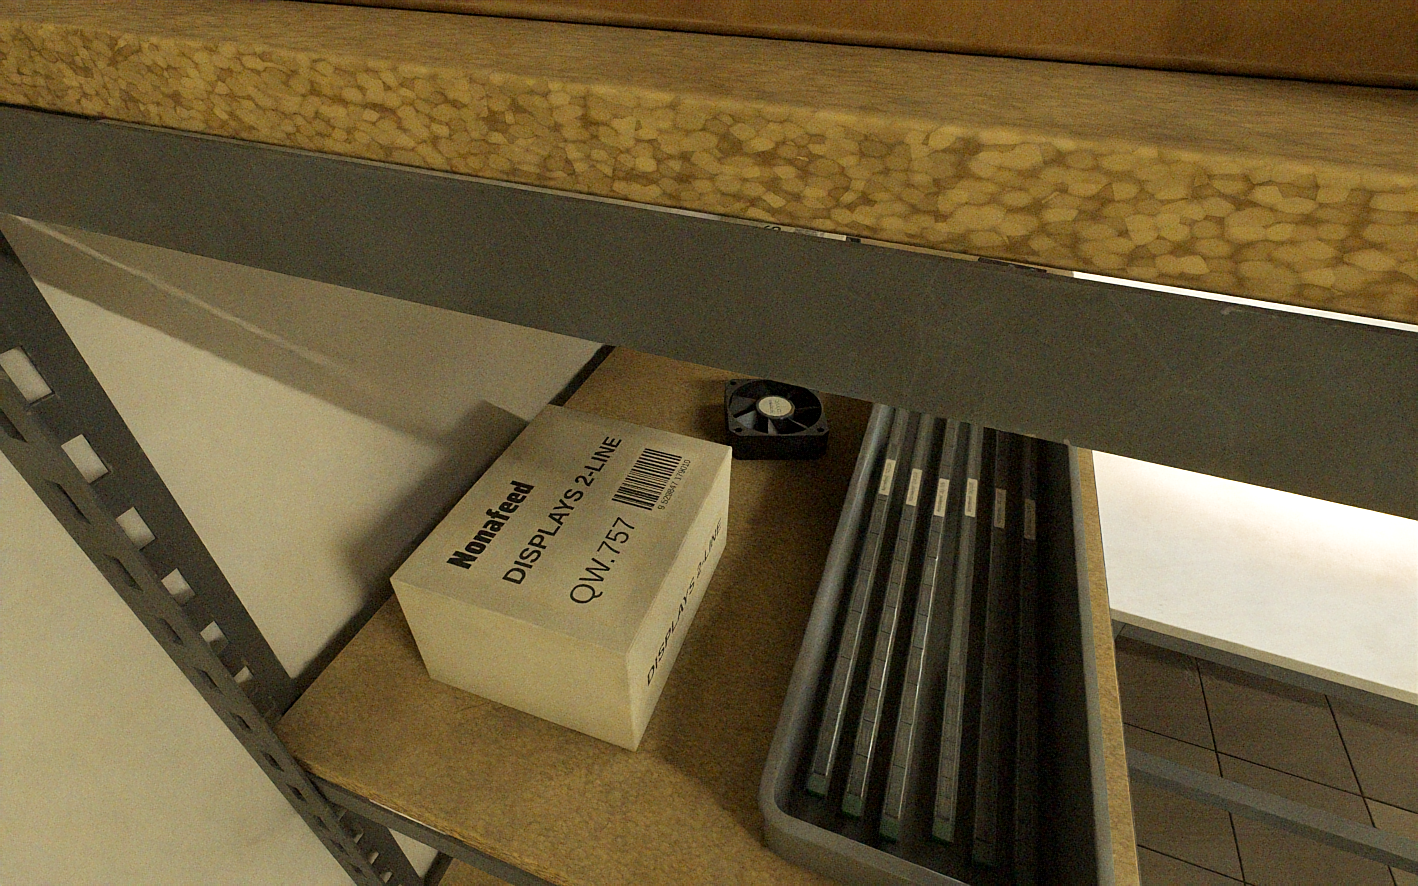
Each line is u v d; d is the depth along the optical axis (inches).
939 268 3.57
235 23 4.96
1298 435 3.44
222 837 15.46
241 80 4.52
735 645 16.59
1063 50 4.38
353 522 17.03
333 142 4.56
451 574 13.58
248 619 13.67
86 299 10.49
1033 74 4.15
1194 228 3.15
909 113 3.38
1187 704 77.81
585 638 12.51
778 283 3.94
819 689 15.55
